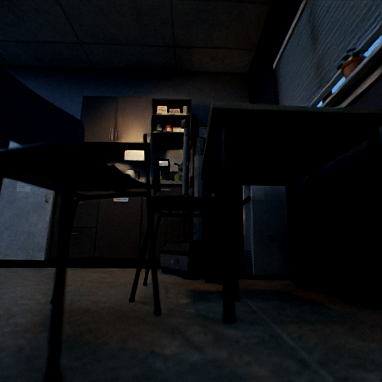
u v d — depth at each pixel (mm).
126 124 2898
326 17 1517
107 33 2848
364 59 1141
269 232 1789
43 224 2343
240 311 851
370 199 1091
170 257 1893
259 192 1851
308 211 1670
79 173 634
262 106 834
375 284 1045
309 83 1787
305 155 1243
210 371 441
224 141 848
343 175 1290
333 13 1449
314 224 1585
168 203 1101
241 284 1453
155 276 823
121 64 3345
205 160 1336
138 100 2972
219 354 511
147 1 2466
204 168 1475
